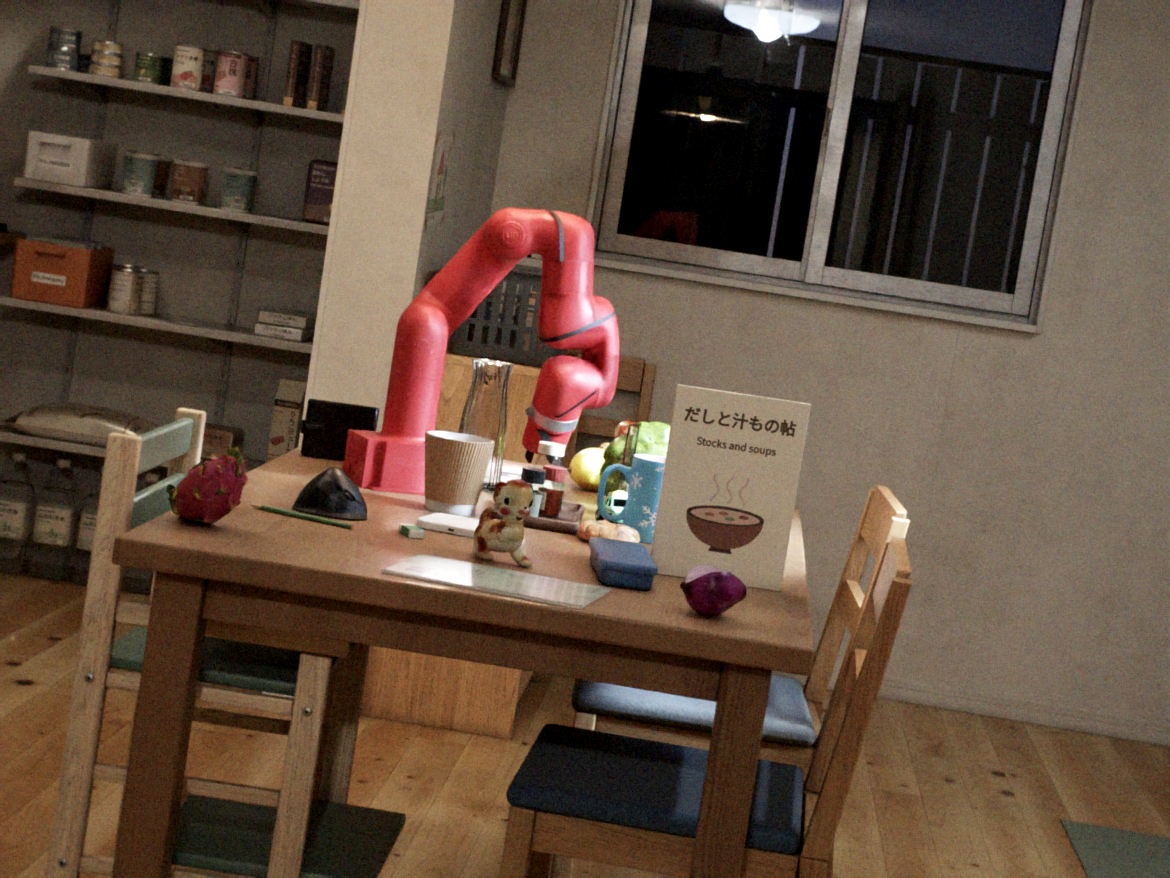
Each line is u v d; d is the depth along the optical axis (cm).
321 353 546.4
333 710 370.5
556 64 667.1
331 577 309.4
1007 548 671.1
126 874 318.9
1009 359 666.7
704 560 347.9
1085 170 661.2
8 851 420.8
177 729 316.9
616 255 677.6
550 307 392.1
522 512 331.6
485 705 557.1
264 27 671.0
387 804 486.2
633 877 461.5
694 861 314.4
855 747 328.3
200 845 338.9
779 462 347.2
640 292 671.0
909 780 579.6
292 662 344.4
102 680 330.0
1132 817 578.7
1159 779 626.7
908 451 670.4
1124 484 667.7
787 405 346.4
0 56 675.9
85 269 650.1
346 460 397.5
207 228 676.6
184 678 316.3
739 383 671.5
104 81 644.6
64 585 658.2
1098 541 669.5
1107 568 669.9
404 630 316.0
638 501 377.0
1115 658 671.9
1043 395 667.0
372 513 363.9
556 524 373.0
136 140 675.7
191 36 672.4
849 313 668.2
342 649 328.3
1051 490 669.0
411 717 558.3
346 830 356.9
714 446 346.3
